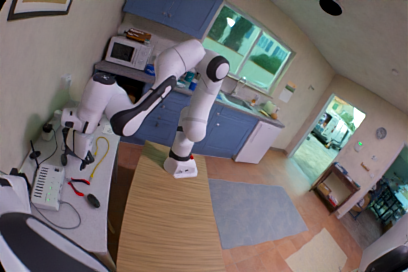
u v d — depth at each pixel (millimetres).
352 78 2769
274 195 2393
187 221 673
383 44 1050
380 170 2206
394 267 89
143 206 607
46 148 370
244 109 2100
